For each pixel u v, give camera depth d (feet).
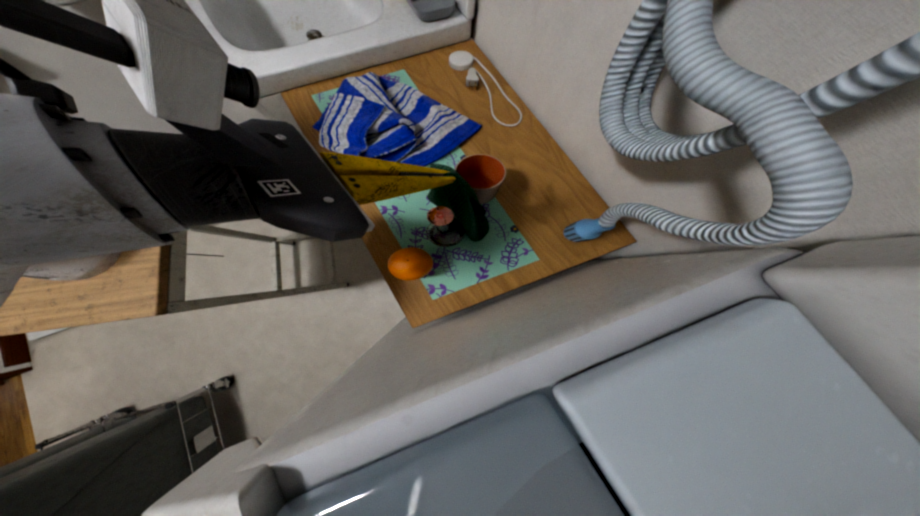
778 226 0.394
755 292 0.545
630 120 0.759
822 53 0.503
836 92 0.348
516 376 0.498
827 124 0.547
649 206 0.715
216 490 0.432
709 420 0.416
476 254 1.212
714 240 0.523
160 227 0.316
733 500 0.391
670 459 0.402
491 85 1.451
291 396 3.356
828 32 0.485
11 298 1.340
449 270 1.192
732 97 0.395
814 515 0.388
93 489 1.990
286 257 3.795
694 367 0.435
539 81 1.257
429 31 1.380
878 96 0.476
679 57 0.430
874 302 0.403
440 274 1.187
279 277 3.343
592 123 1.111
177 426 2.641
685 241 1.028
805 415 0.420
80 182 0.229
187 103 0.225
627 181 1.119
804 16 0.498
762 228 0.416
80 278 1.342
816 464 0.404
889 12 0.425
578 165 1.353
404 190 0.610
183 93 0.217
